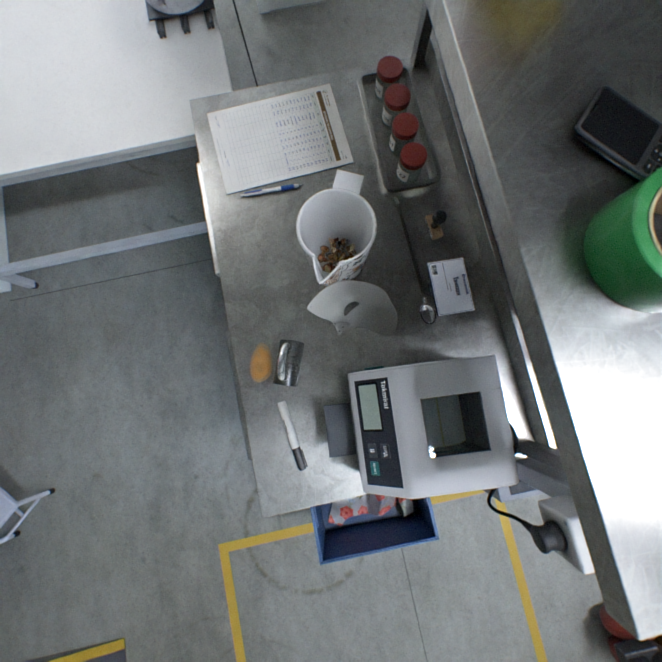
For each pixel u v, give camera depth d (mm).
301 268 709
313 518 1074
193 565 1462
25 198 1700
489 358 514
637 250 226
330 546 1143
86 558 1468
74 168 969
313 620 1431
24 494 1505
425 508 1151
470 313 695
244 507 1494
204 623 1431
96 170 1719
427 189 733
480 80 296
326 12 1843
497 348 684
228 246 716
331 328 691
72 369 1581
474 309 680
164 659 1413
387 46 1813
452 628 1425
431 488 486
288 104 759
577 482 264
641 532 244
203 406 1555
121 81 959
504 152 286
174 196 1698
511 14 305
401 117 677
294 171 736
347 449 593
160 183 1708
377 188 733
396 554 1465
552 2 306
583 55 299
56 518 1491
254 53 1810
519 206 279
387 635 1422
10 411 1555
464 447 589
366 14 1841
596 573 265
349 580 1452
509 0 307
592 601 1437
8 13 992
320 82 769
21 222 1682
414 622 1429
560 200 280
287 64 1800
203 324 1608
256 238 719
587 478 252
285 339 688
